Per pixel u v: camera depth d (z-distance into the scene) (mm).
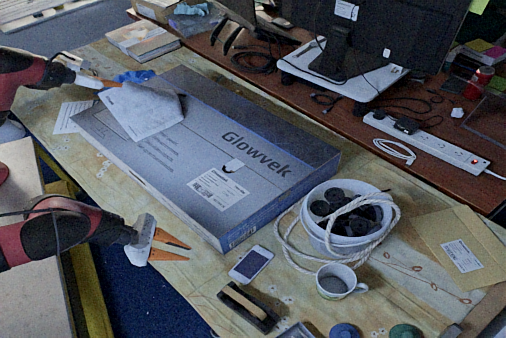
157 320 1679
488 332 1024
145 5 1906
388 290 984
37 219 623
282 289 1004
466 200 1136
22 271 1259
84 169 1323
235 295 935
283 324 946
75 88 1633
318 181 1178
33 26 2775
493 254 1021
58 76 937
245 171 1106
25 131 2546
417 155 1261
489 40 2062
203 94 1348
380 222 1010
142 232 809
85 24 2993
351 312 954
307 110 1438
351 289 897
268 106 1479
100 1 2913
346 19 1258
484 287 973
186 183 1090
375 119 1338
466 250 1034
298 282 1013
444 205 1139
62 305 1175
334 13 1275
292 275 1027
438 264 1022
